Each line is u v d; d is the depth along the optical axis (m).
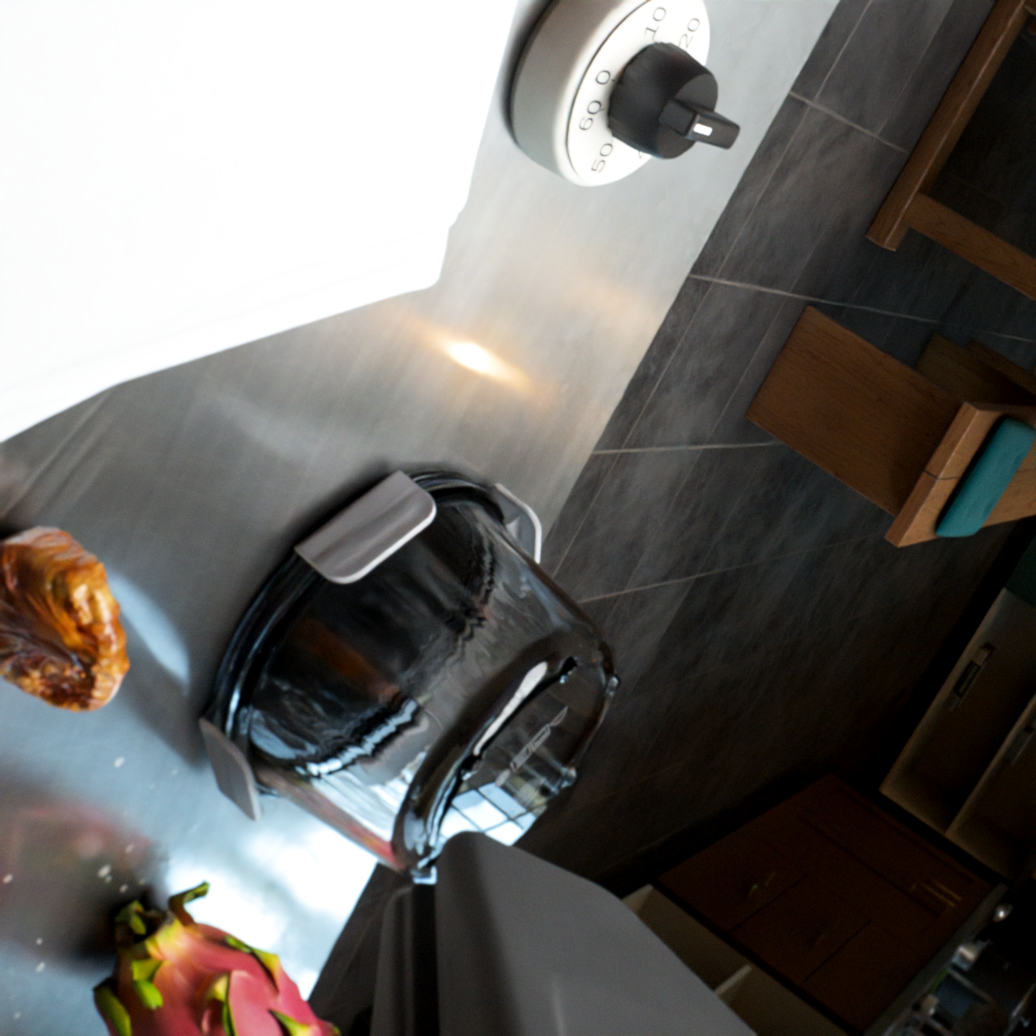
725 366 2.908
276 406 0.442
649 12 0.459
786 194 2.729
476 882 0.081
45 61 0.232
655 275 0.609
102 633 0.358
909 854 5.125
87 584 0.355
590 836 3.772
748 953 4.017
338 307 0.385
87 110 0.251
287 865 0.600
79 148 0.254
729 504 3.334
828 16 0.616
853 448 3.040
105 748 0.450
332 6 0.314
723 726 4.272
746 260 2.734
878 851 5.006
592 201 0.538
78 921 0.483
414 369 0.497
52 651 0.352
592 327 0.587
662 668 3.542
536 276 0.532
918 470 2.992
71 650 0.349
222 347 0.348
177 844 0.516
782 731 4.916
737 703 4.265
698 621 3.582
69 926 0.480
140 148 0.271
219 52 0.282
